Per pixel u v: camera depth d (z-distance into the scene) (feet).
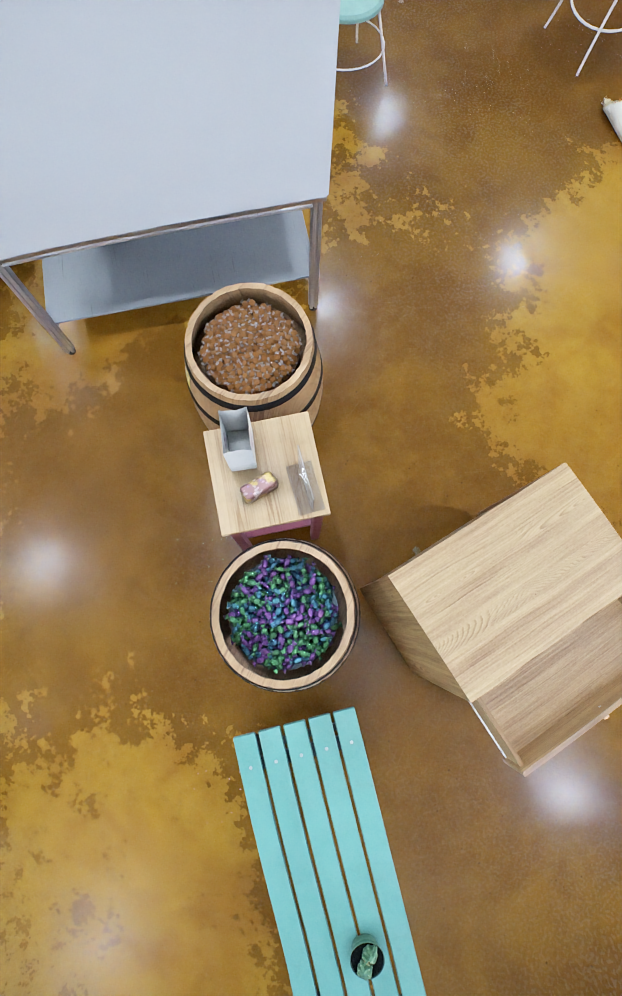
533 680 5.363
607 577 5.075
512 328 8.653
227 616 5.544
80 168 5.186
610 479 8.129
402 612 5.485
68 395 8.447
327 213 9.109
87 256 8.111
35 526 8.019
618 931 6.833
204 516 8.038
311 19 4.167
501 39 10.005
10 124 4.509
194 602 7.778
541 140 9.459
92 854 7.067
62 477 8.173
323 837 5.798
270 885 5.689
